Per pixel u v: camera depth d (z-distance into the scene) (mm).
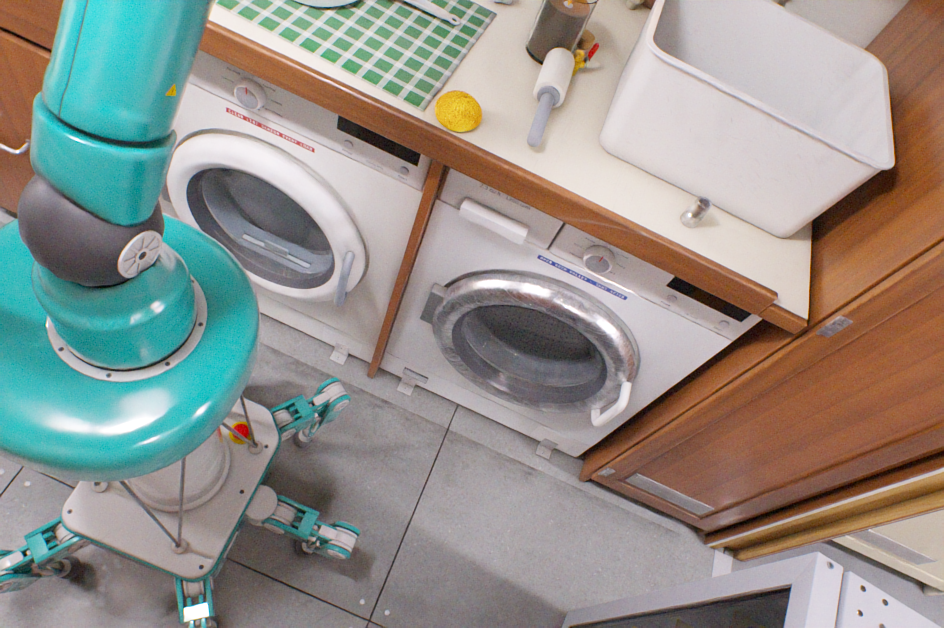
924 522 1498
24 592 1258
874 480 1230
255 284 1473
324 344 1706
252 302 801
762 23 1024
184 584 1123
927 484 1182
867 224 934
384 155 1056
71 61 460
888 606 800
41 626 1239
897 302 850
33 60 1070
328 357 1691
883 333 910
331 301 1505
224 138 1138
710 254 964
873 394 1020
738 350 1157
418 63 994
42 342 694
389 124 915
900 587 1819
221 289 785
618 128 965
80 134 487
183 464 862
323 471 1541
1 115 1238
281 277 1444
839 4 1154
